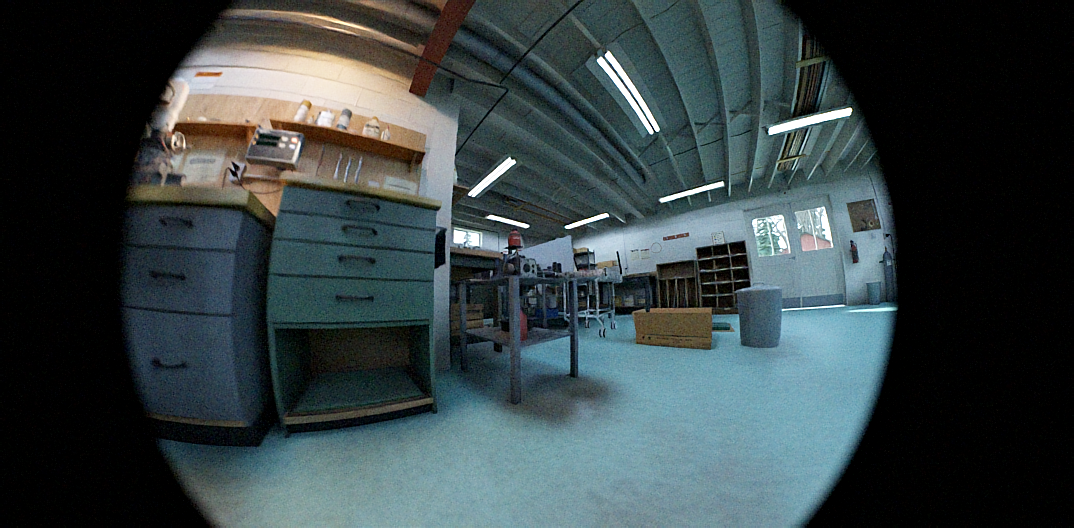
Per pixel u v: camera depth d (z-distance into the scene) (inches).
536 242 259.43
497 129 88.99
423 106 52.98
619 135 78.67
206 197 10.18
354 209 25.05
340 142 37.53
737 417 18.16
